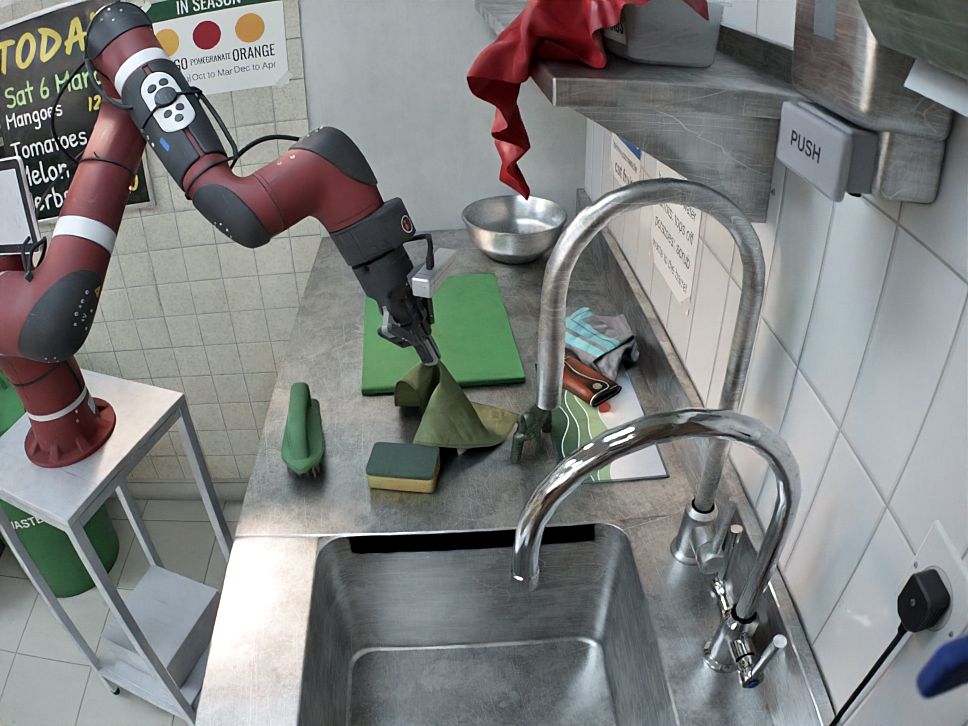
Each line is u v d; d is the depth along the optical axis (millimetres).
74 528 1005
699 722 628
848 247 521
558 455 992
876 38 306
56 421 1085
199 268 1717
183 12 1337
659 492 923
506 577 939
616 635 924
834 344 560
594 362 1154
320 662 798
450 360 1180
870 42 319
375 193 862
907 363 444
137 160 971
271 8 1357
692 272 932
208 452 2065
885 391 477
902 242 437
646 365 1132
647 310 1133
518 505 916
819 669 570
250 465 2100
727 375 678
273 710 658
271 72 1445
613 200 563
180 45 1382
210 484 1407
